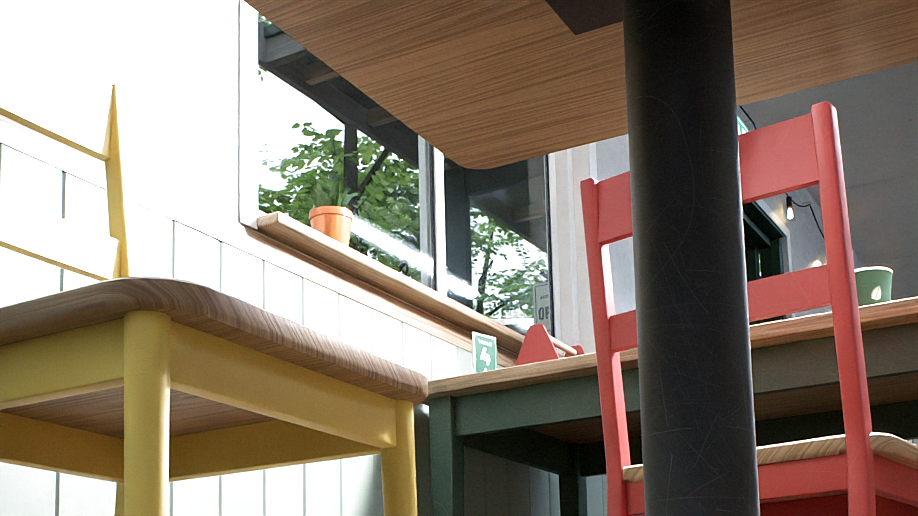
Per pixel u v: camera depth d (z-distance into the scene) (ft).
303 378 3.392
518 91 3.795
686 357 2.597
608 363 5.590
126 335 2.859
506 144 4.170
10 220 4.099
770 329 6.654
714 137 2.665
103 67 5.979
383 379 3.577
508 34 3.458
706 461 2.558
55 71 4.414
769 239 17.586
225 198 6.702
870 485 4.829
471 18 3.370
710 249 2.624
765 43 3.536
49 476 5.434
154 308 2.836
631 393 7.228
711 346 2.592
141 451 2.796
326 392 3.484
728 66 2.725
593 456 9.473
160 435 2.822
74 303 2.882
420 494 8.174
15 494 5.262
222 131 6.732
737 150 2.719
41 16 5.659
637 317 2.725
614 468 5.571
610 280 5.655
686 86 2.674
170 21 6.439
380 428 3.722
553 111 3.934
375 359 3.528
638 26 2.752
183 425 4.120
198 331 3.018
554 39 3.490
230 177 6.757
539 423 7.533
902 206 19.875
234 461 4.149
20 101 4.261
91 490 5.643
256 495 6.680
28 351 3.065
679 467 2.576
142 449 2.797
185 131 6.464
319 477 7.199
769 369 6.801
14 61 4.254
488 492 9.017
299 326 3.210
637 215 2.725
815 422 8.591
